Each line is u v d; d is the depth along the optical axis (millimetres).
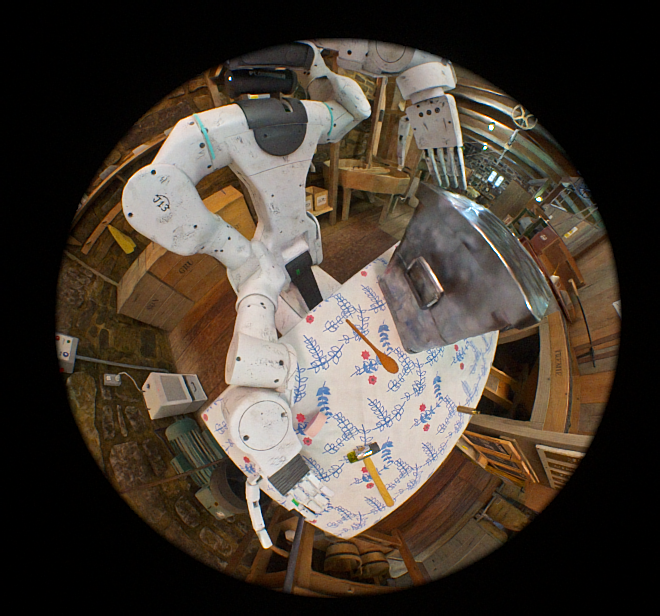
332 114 95
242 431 95
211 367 982
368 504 197
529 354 502
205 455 433
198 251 169
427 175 1929
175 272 797
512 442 131
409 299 320
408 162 1510
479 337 417
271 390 180
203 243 165
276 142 105
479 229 110
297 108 66
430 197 151
